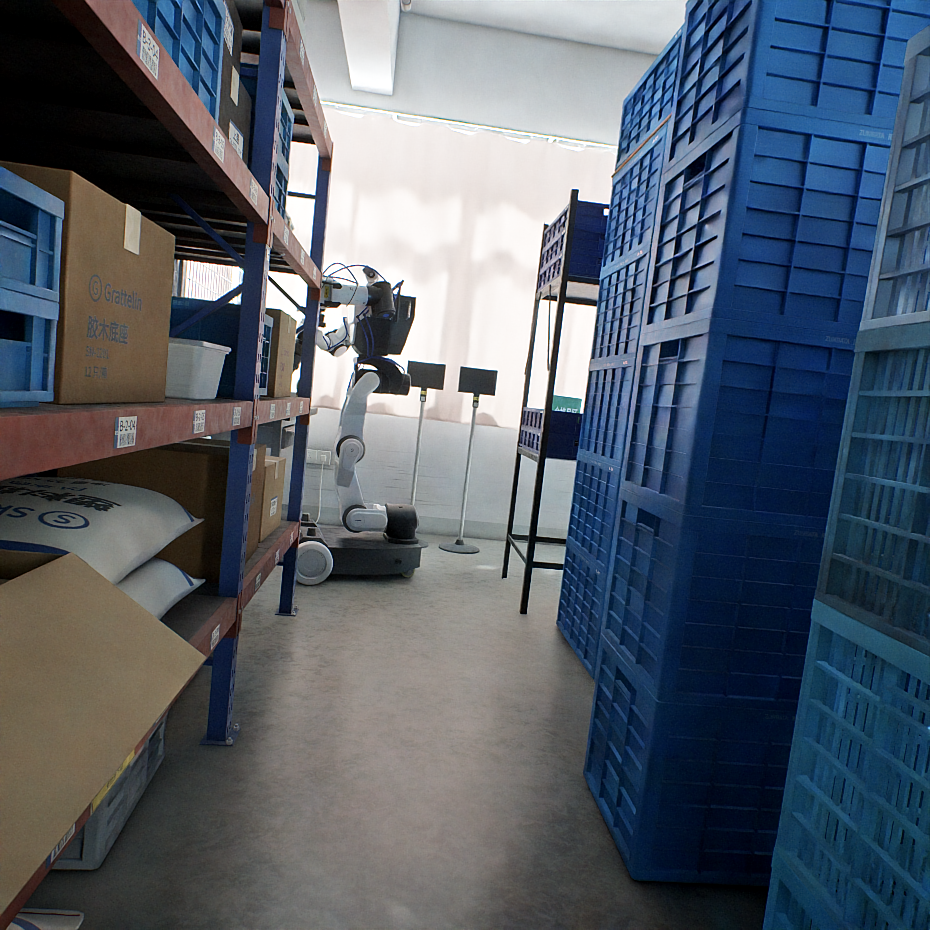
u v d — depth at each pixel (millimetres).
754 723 1398
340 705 2035
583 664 2547
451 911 1272
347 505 3443
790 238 1288
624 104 2748
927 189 872
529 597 3408
